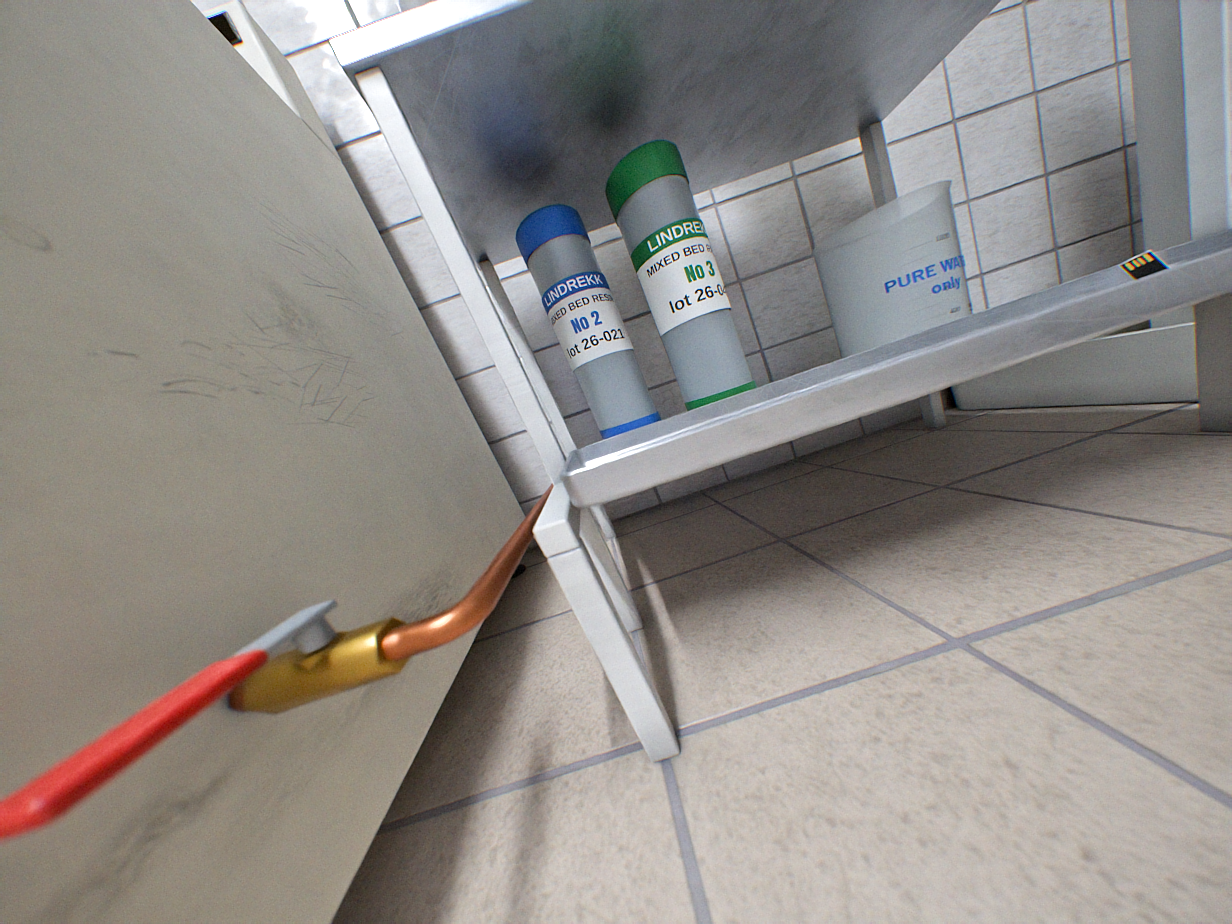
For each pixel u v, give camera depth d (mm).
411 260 563
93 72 185
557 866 167
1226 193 272
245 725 130
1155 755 138
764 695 217
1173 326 375
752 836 154
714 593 338
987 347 160
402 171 240
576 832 178
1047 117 568
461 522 369
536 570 557
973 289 618
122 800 98
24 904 79
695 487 666
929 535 315
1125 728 148
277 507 179
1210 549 213
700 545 449
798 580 315
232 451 169
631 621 320
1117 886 112
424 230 555
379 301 412
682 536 495
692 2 254
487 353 598
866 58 363
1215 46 253
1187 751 136
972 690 181
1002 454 417
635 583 409
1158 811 124
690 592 353
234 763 123
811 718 195
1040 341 161
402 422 340
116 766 72
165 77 234
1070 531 264
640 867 157
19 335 117
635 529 588
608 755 214
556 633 362
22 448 107
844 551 334
